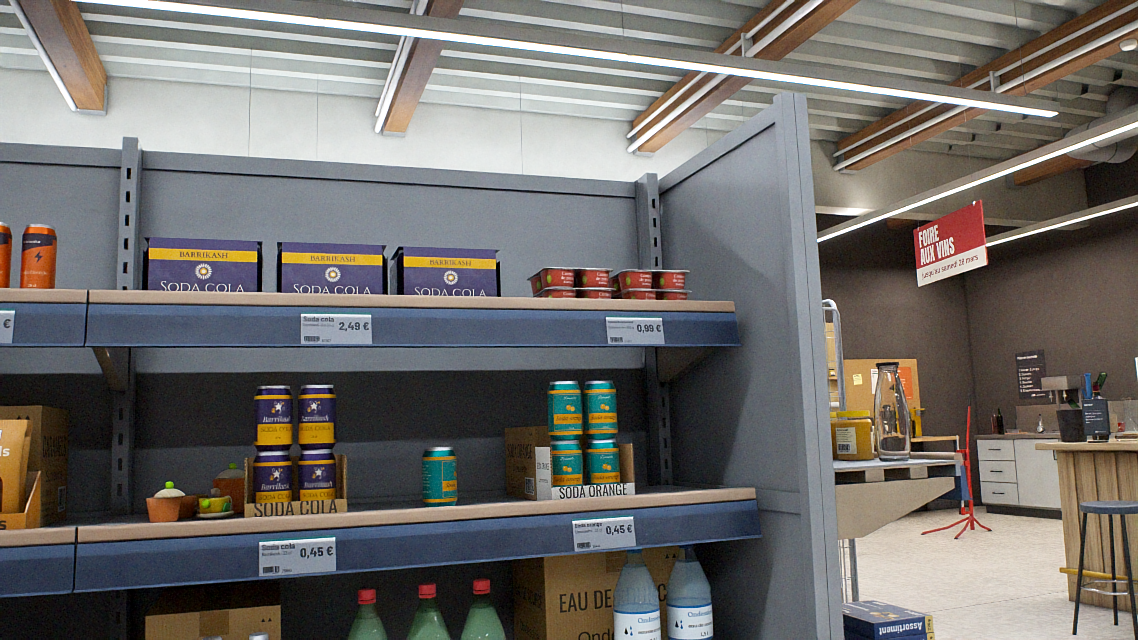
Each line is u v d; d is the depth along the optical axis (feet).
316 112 21.617
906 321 34.837
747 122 5.931
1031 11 18.822
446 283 5.416
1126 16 17.583
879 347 34.211
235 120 20.921
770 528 5.653
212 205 6.196
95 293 4.541
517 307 5.330
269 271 6.272
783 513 5.512
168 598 5.185
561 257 7.059
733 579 6.094
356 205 6.549
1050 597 16.953
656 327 5.600
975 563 21.362
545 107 23.542
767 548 5.684
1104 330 29.844
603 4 17.708
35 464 4.720
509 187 6.963
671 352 6.693
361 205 6.562
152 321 4.602
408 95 19.617
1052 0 17.966
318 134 21.564
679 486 6.575
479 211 6.874
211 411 6.016
